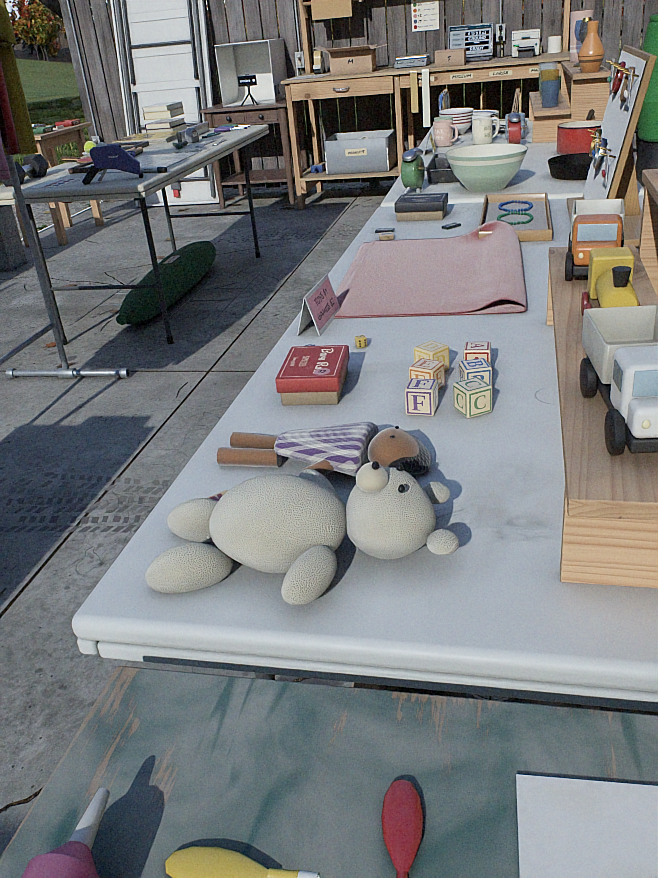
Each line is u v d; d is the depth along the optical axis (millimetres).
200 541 856
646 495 652
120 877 540
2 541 2249
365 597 753
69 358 3533
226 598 770
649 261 1260
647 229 1237
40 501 2429
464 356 1178
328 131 6350
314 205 6056
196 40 6053
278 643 718
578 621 699
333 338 1380
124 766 623
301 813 572
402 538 758
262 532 757
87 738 652
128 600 781
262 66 6198
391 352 1299
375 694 666
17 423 2960
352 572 789
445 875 521
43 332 3124
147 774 614
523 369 1191
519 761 595
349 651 703
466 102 6038
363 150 5742
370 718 644
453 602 736
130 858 552
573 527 716
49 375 3327
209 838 561
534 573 763
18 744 1581
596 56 2931
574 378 865
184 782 605
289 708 661
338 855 540
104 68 6475
